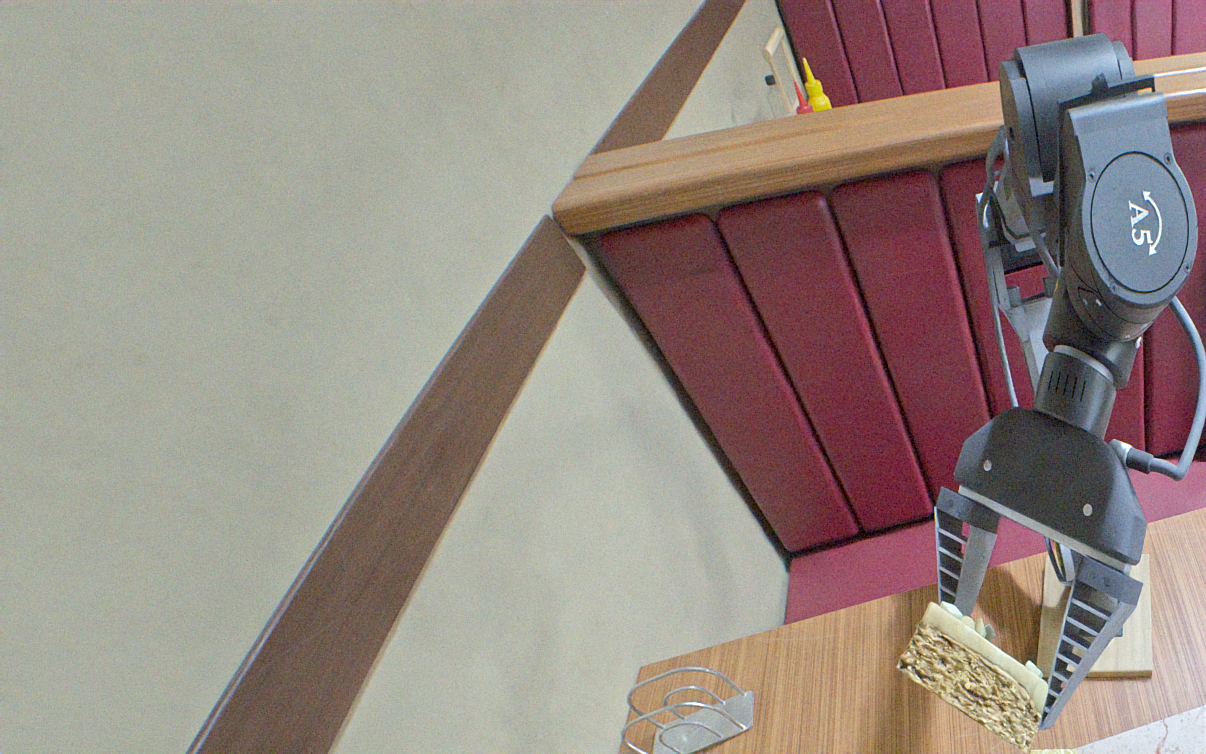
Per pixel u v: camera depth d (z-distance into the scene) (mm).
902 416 1010
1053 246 303
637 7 938
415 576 451
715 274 773
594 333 718
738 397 891
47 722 258
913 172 775
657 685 680
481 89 597
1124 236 220
